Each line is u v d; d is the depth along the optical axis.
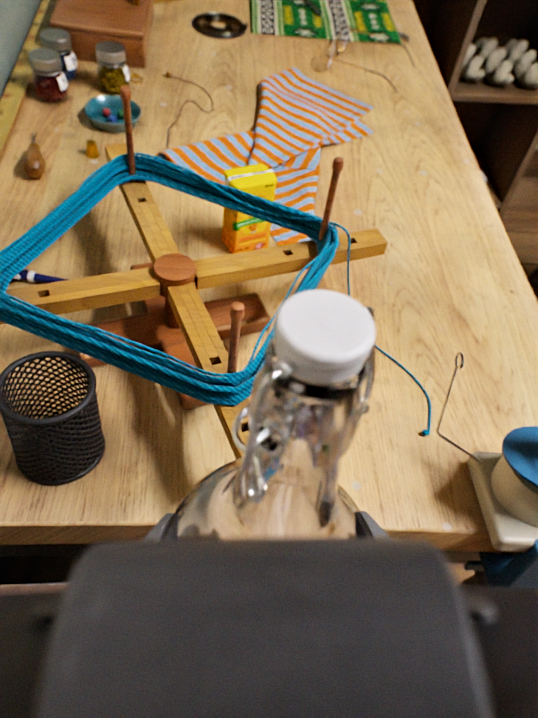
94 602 0.084
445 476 0.647
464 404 0.713
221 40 1.257
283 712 0.076
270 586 0.085
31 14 1.195
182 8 1.327
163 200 0.909
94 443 0.593
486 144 2.417
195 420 0.662
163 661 0.079
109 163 0.730
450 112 1.157
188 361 0.686
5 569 1.147
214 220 0.891
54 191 0.895
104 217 0.870
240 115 1.085
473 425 0.694
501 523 0.594
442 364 0.750
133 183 0.763
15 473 0.604
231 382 0.544
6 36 1.058
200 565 0.089
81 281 0.644
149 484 0.608
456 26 1.915
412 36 1.349
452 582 0.086
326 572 0.087
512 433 0.605
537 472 0.563
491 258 0.892
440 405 0.708
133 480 0.609
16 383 0.577
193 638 0.080
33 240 0.647
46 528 0.578
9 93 1.027
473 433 0.687
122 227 0.860
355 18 1.376
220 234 0.872
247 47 1.249
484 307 0.824
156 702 0.077
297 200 0.928
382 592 0.085
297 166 0.989
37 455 0.562
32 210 0.862
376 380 0.724
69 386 0.610
